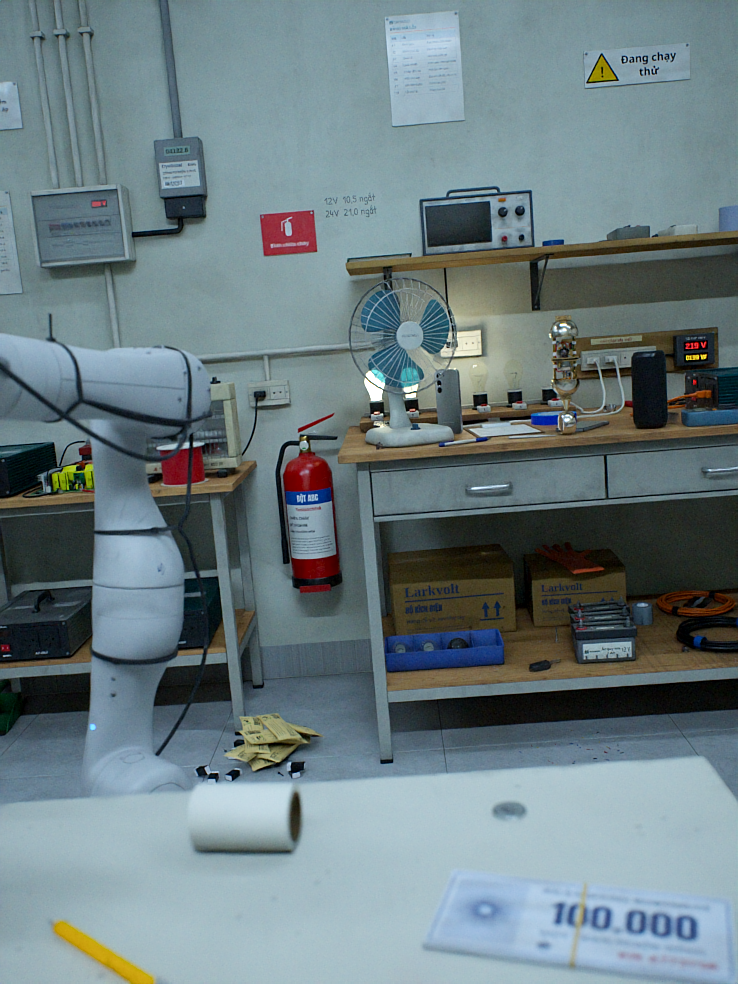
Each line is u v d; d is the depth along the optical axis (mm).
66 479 2584
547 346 2857
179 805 640
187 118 2766
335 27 2720
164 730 2695
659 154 2762
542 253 2515
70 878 561
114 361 863
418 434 2273
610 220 2795
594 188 2781
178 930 503
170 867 564
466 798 618
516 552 2961
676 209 2787
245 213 2807
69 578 2997
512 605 2668
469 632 2555
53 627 2581
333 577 2827
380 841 575
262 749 2386
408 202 2795
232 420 2588
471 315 2845
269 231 2811
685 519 2936
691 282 2820
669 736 2401
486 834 573
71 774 2459
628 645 2371
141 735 1026
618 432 2223
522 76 2733
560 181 2779
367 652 3020
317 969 463
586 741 2411
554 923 477
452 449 2203
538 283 2823
